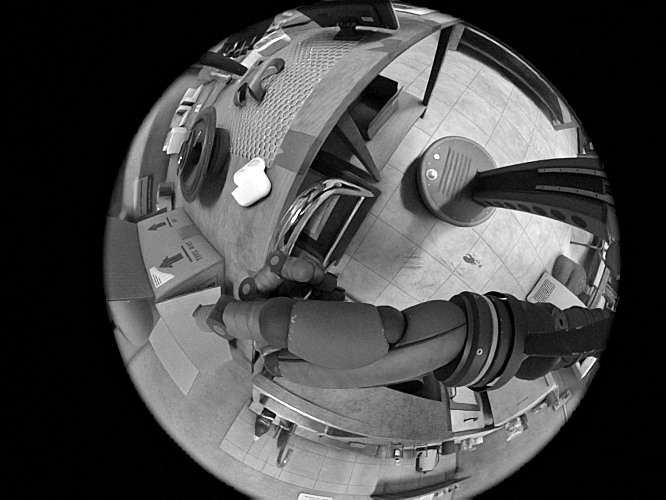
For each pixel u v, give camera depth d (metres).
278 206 0.176
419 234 0.904
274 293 0.099
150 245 0.101
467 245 0.864
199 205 0.203
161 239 0.130
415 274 0.996
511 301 0.060
